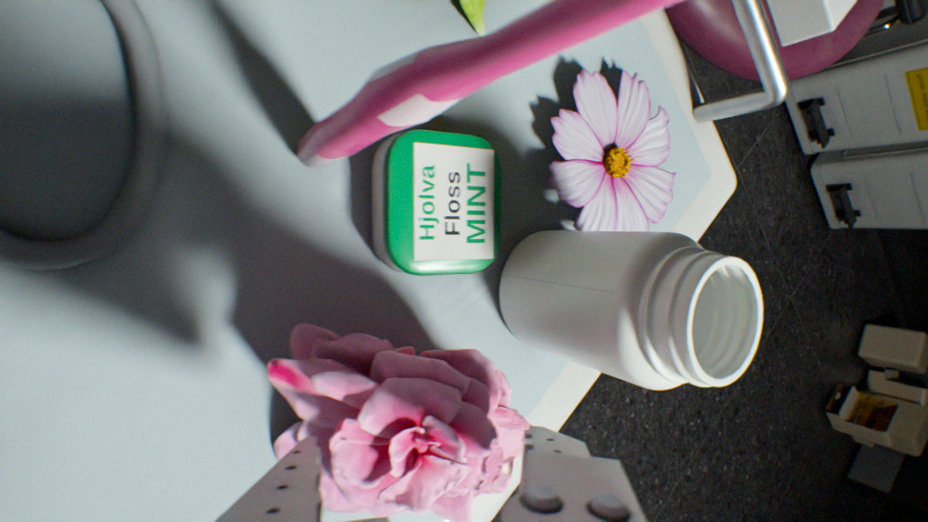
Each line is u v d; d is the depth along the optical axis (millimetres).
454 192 166
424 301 185
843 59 1613
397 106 81
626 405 1504
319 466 107
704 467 1723
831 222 1959
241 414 156
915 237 2454
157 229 141
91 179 133
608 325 145
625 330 142
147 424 143
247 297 154
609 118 211
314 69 160
